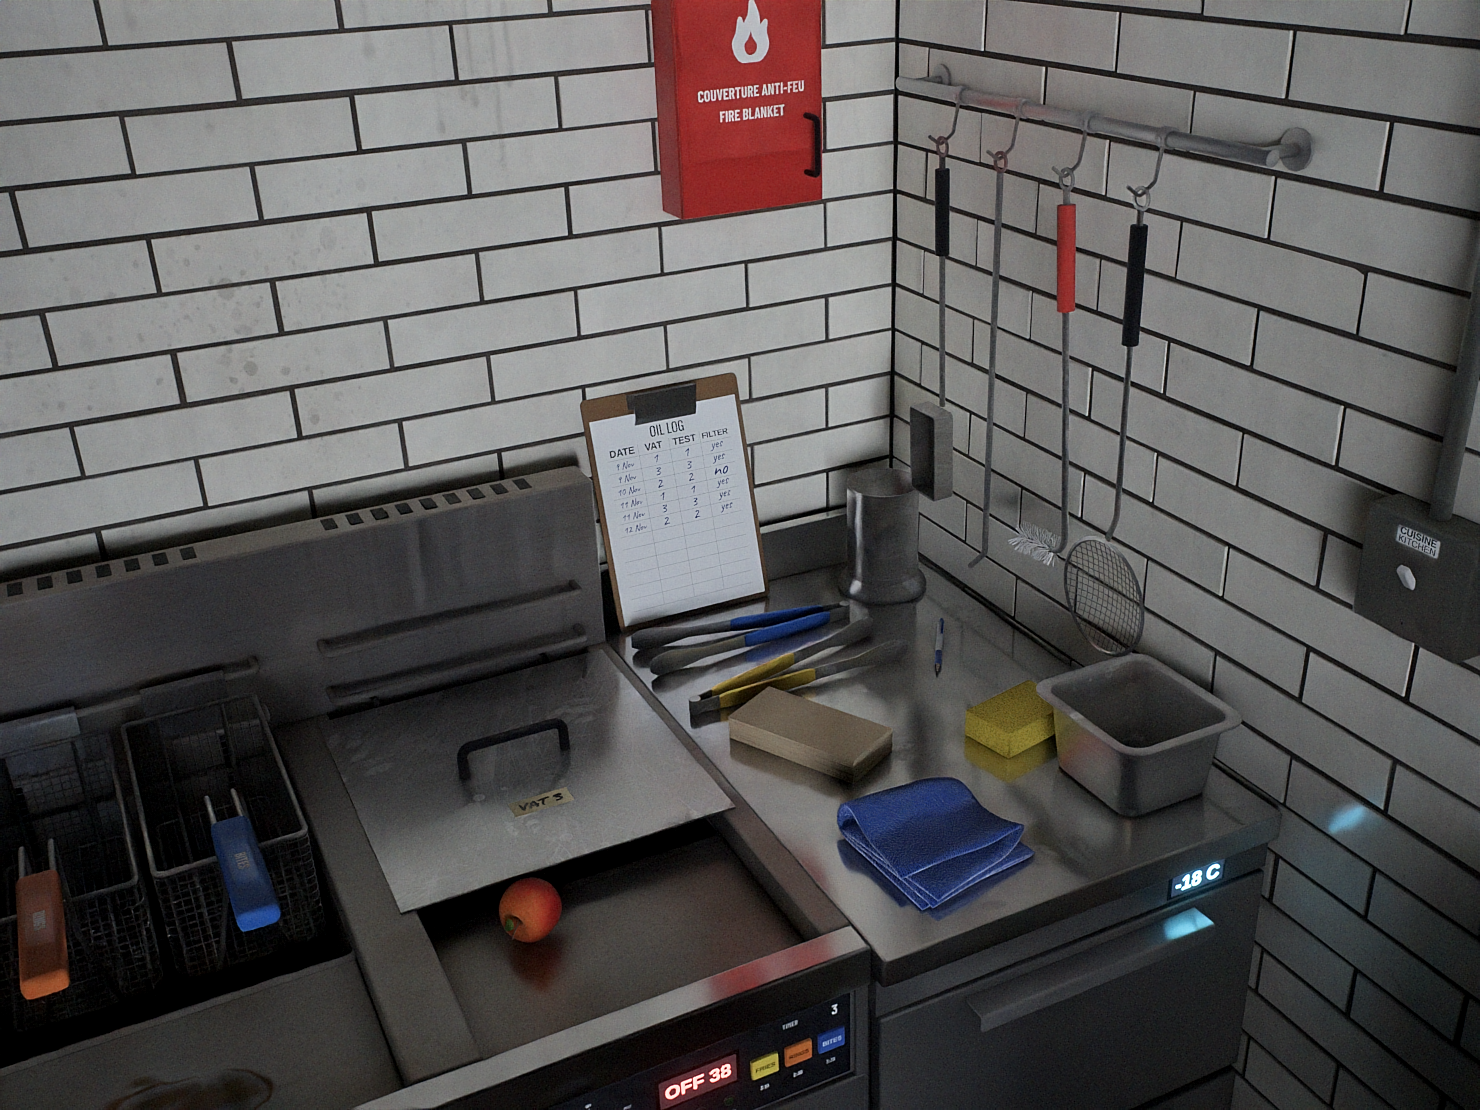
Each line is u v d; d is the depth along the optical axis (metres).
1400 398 1.336
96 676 1.654
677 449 1.994
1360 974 1.549
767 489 2.120
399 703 1.804
